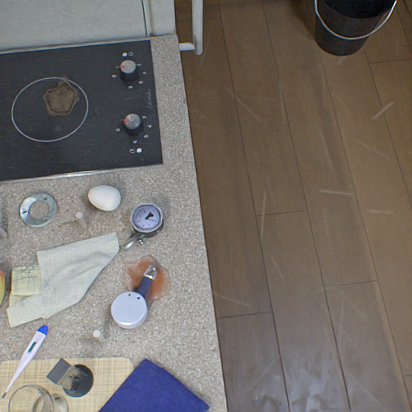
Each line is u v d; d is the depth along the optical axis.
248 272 1.860
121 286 0.903
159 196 0.968
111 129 1.017
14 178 0.975
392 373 1.730
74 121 1.023
